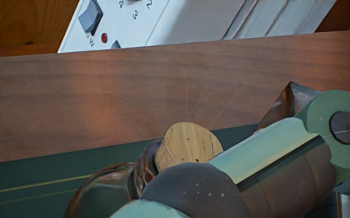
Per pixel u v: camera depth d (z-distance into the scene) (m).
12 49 1.410
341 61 0.424
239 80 0.384
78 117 0.331
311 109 0.138
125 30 0.816
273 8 0.827
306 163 0.133
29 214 0.293
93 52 0.358
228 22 0.793
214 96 0.370
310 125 0.137
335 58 0.423
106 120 0.336
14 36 1.208
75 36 0.903
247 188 0.128
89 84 0.345
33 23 1.203
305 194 0.133
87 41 0.882
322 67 0.414
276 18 0.878
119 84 0.352
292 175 0.132
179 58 0.377
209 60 0.384
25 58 0.341
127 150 0.329
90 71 0.350
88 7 0.862
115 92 0.348
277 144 0.134
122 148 0.329
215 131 0.355
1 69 0.332
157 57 0.372
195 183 0.125
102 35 0.849
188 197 0.124
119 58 0.362
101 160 0.321
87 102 0.338
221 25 0.792
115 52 0.364
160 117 0.349
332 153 0.136
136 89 0.354
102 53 0.360
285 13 0.870
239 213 0.125
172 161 0.197
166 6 0.753
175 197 0.124
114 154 0.326
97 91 0.345
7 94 0.325
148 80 0.360
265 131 0.138
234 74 0.385
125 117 0.341
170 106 0.355
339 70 0.418
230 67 0.387
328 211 0.145
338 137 0.137
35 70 0.339
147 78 0.361
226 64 0.387
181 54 0.380
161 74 0.366
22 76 0.334
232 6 0.775
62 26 1.237
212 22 0.781
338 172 0.137
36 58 0.343
